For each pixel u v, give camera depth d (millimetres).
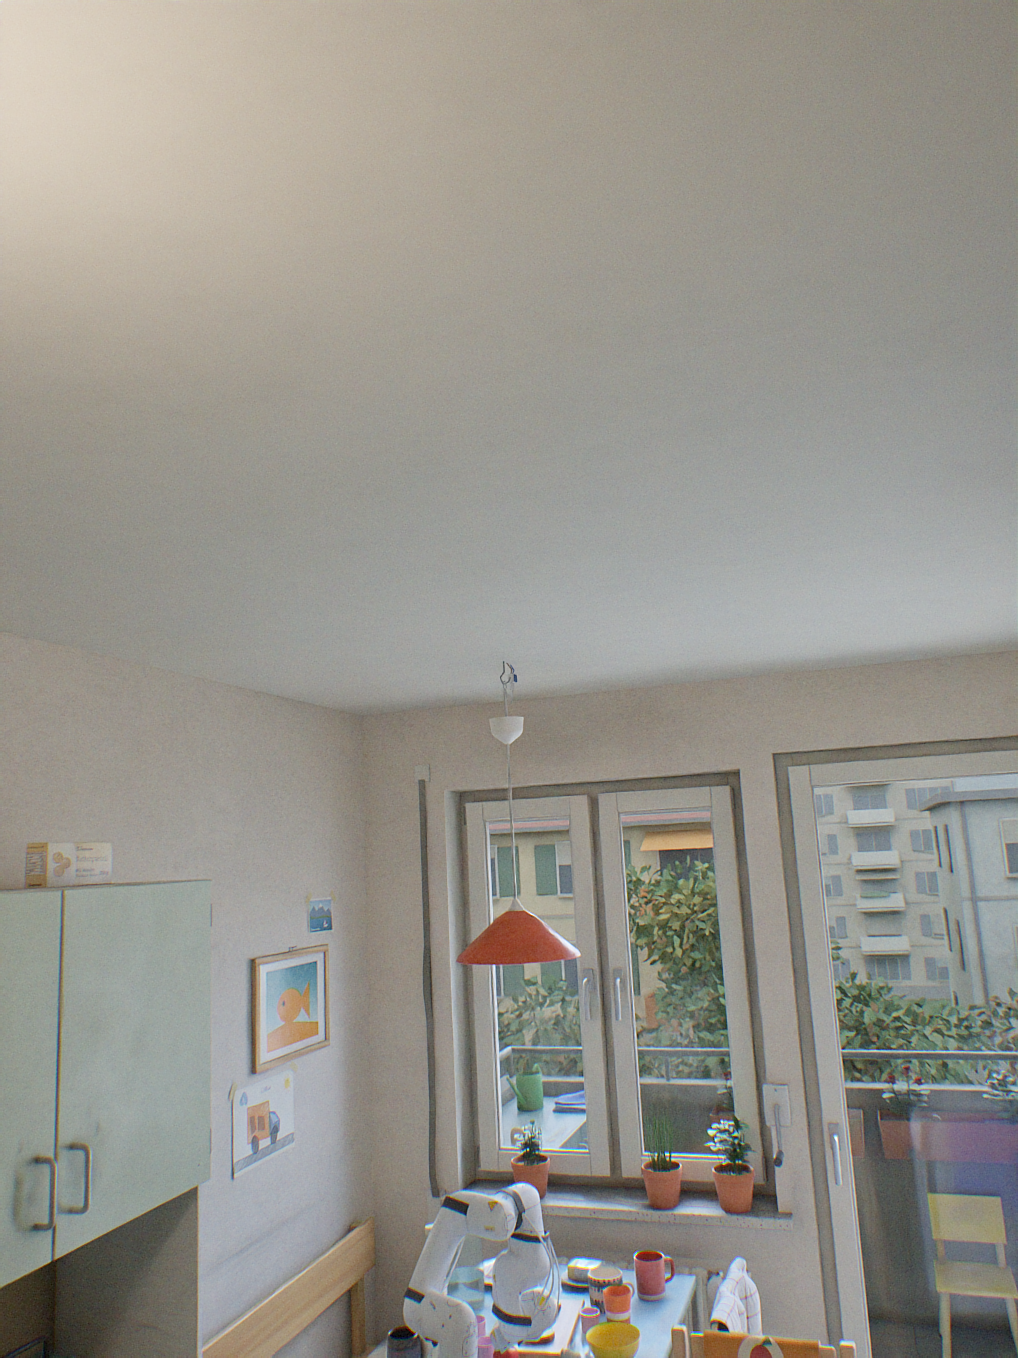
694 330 1014
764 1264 2901
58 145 712
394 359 1041
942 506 1602
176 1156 1883
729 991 3120
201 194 771
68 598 1876
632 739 3254
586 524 1601
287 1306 2690
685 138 737
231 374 1055
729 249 878
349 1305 3097
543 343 1024
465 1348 1977
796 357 1081
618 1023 3213
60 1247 1606
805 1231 2880
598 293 937
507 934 2496
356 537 1608
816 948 2993
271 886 2933
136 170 741
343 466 1316
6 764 2072
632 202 807
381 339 1000
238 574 1778
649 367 1087
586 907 3302
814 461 1383
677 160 760
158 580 1790
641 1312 2591
